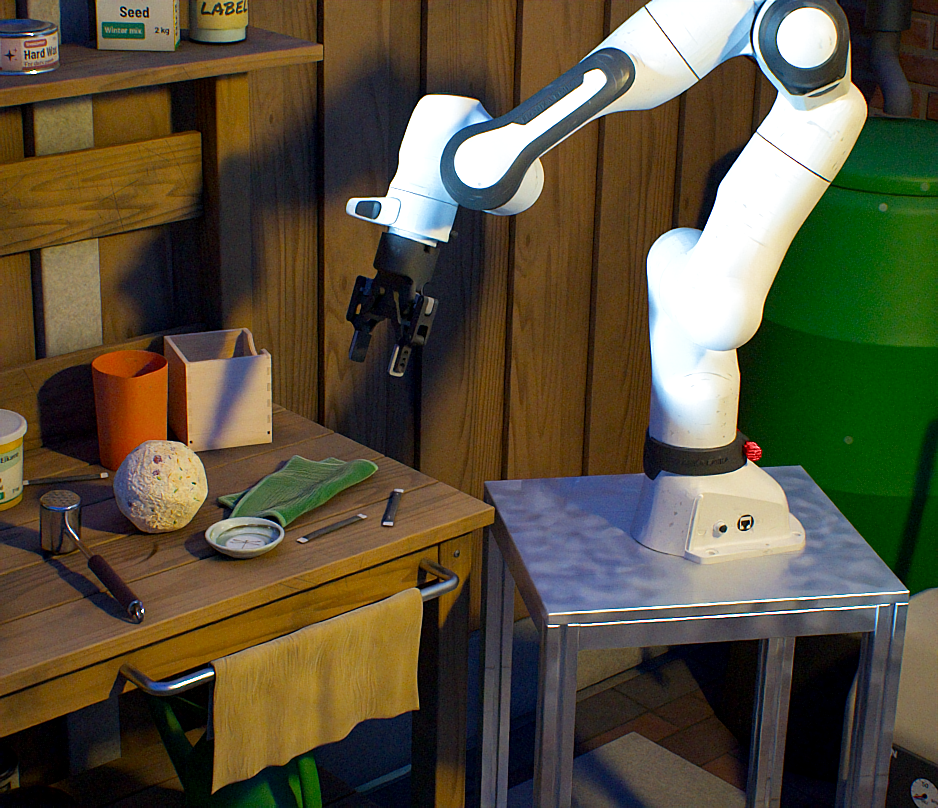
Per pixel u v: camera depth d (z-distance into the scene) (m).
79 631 2.272
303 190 3.037
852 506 3.306
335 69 2.988
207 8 2.625
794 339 3.267
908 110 3.439
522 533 2.612
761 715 2.948
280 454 2.769
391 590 2.573
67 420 2.788
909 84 3.626
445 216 2.479
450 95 2.462
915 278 3.167
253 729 2.367
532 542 2.587
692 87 3.530
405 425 3.323
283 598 2.451
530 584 2.492
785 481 2.794
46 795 2.660
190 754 2.734
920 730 2.963
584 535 2.611
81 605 2.332
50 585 2.378
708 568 2.528
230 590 2.377
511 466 3.498
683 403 2.505
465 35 3.140
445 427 3.361
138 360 2.734
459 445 3.396
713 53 2.393
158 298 2.892
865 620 2.487
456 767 2.751
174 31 2.593
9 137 2.656
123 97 2.756
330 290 3.106
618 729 3.682
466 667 2.705
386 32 3.033
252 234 2.973
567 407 3.579
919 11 3.572
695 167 3.596
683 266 2.440
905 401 3.226
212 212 2.826
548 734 2.462
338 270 3.105
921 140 3.287
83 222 2.713
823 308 3.224
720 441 2.529
